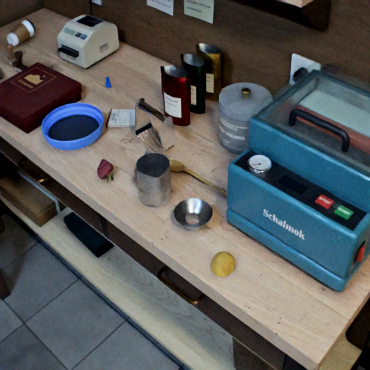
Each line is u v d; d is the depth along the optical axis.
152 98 1.564
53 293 2.096
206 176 1.297
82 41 1.648
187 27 1.570
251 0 1.347
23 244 2.296
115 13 1.787
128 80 1.646
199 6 1.489
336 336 0.953
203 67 1.401
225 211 1.206
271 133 1.026
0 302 2.063
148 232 1.164
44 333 1.955
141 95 1.578
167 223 1.183
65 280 2.145
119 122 1.461
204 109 1.488
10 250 2.270
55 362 1.862
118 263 1.920
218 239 1.143
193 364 1.609
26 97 1.491
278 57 1.380
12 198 2.143
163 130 1.278
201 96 1.459
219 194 1.249
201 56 1.472
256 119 1.046
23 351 1.896
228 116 1.296
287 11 1.284
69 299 2.072
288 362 1.041
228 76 1.551
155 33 1.690
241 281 1.057
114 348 1.905
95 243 1.921
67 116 1.500
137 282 1.853
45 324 1.985
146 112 1.314
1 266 2.203
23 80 1.564
